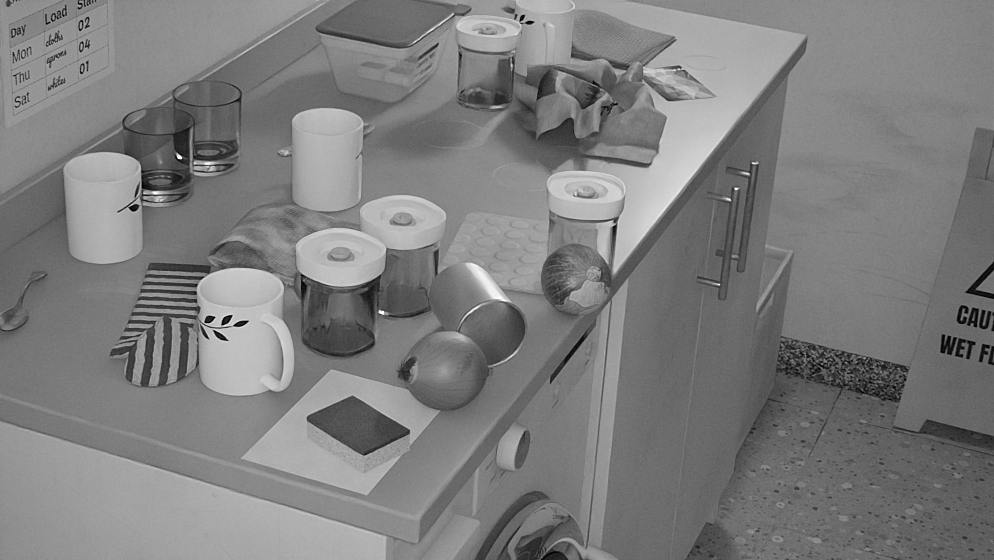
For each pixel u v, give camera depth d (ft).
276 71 8.110
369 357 5.953
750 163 8.167
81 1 6.688
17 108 6.465
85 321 6.056
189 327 6.044
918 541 10.291
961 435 11.329
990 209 10.757
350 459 5.369
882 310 11.448
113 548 5.702
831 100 11.001
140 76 7.219
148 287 6.272
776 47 8.787
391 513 5.201
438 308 6.016
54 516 5.745
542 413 6.624
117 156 6.501
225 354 5.627
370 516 5.235
